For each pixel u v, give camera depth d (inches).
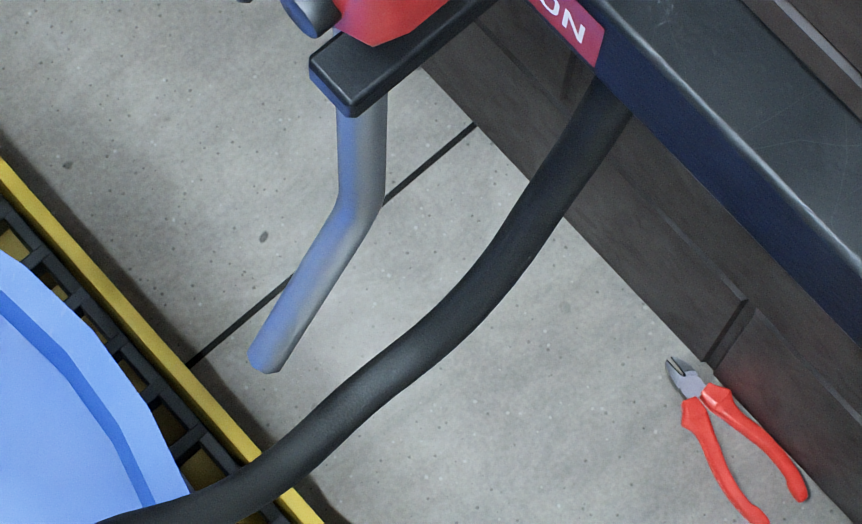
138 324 61.23
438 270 67.05
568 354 66.42
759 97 20.02
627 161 58.83
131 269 66.61
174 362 60.94
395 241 67.27
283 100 68.52
